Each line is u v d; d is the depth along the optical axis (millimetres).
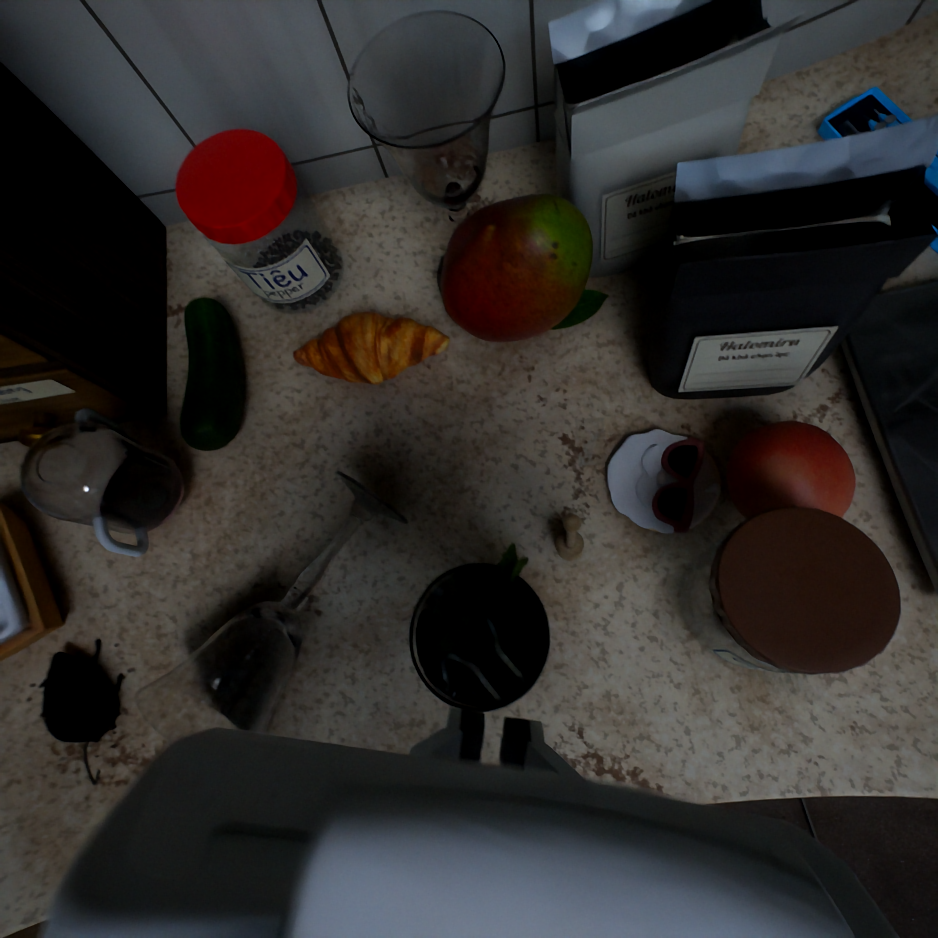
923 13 565
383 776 82
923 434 448
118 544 458
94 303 505
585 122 403
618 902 71
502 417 526
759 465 413
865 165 350
